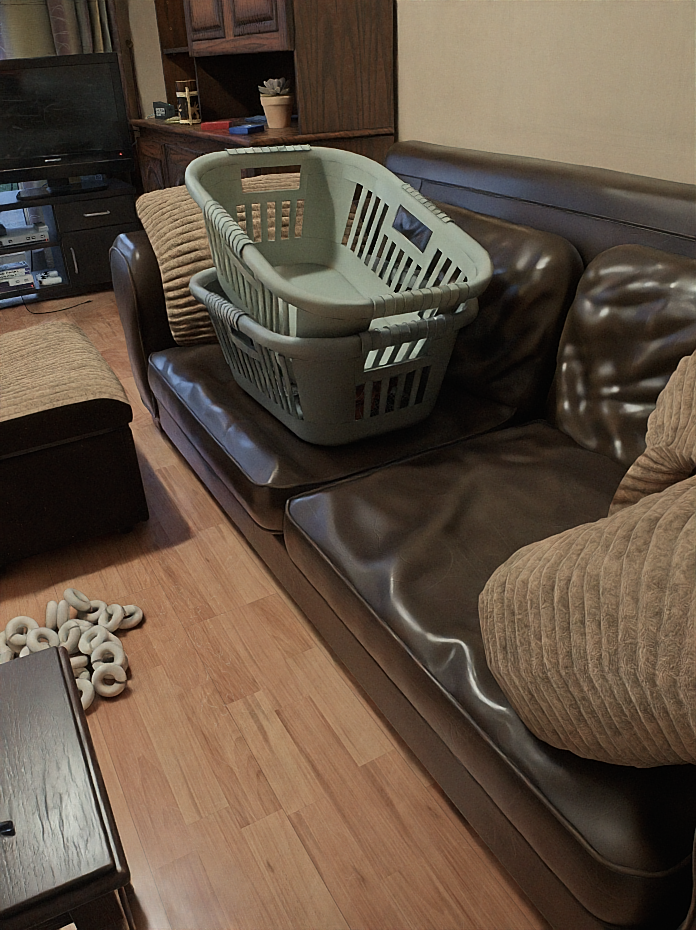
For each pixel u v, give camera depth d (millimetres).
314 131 2062
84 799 564
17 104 2828
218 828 984
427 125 2066
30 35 3082
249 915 878
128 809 1012
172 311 1711
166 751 1099
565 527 1083
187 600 1407
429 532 1047
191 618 1361
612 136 1526
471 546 1051
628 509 609
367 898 893
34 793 570
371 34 2019
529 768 736
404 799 1015
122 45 3432
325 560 1065
